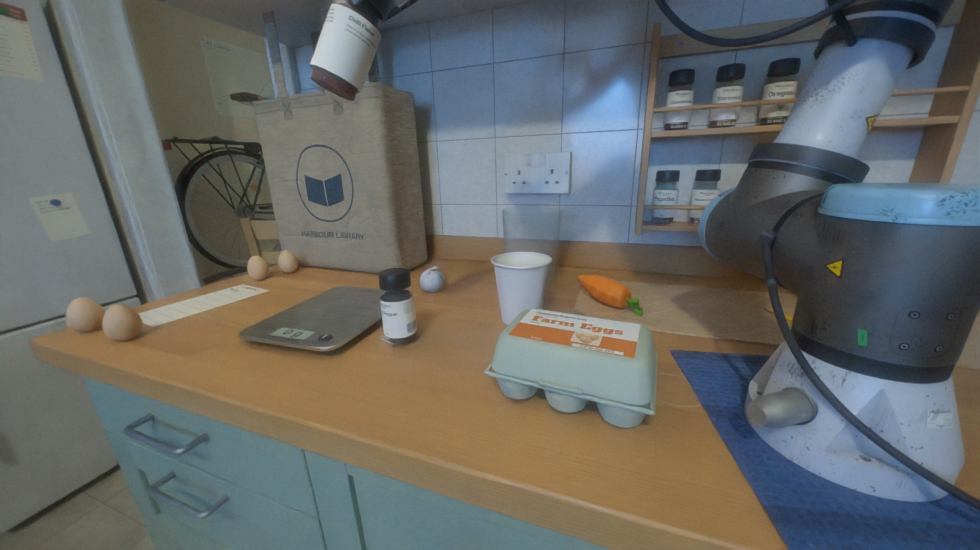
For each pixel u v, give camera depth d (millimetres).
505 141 801
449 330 523
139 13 1833
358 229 788
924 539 216
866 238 231
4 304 1114
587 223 790
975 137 545
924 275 217
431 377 407
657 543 238
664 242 746
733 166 666
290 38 857
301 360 453
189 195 1821
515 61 746
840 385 254
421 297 660
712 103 623
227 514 565
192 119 2100
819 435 259
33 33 1125
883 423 242
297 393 386
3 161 1091
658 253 746
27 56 1117
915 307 222
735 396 354
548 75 732
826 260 256
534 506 267
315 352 472
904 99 561
